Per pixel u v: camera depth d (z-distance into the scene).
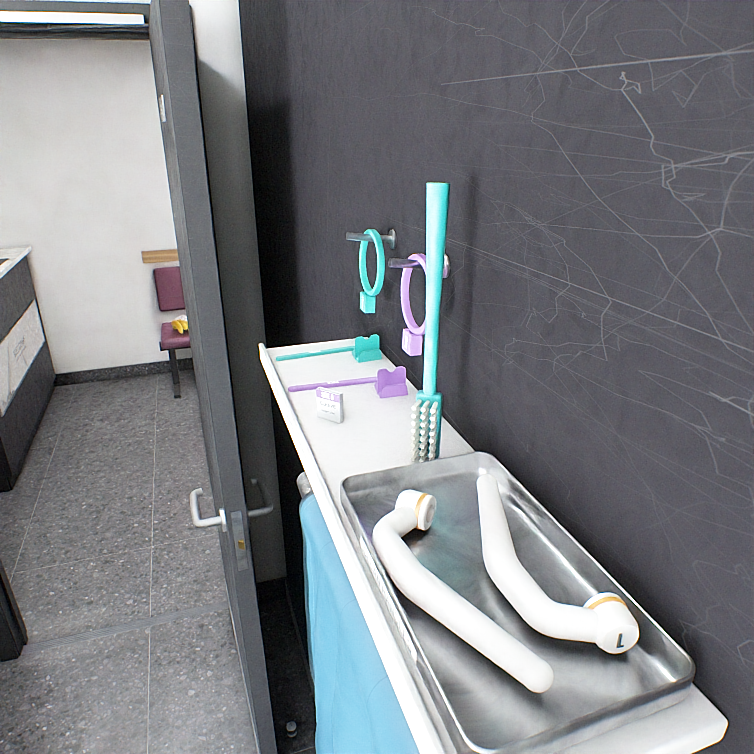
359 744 0.675
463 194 0.477
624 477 0.334
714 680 0.287
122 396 4.218
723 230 0.250
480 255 0.463
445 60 0.474
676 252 0.277
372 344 0.717
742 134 0.235
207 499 3.061
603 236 0.324
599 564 0.353
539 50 0.354
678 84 0.261
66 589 2.455
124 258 4.201
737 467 0.259
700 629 0.292
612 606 0.313
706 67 0.246
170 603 2.389
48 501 3.035
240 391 2.017
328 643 0.776
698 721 0.280
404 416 0.580
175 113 0.898
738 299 0.248
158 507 2.995
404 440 0.537
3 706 1.942
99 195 3.989
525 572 0.346
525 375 0.423
